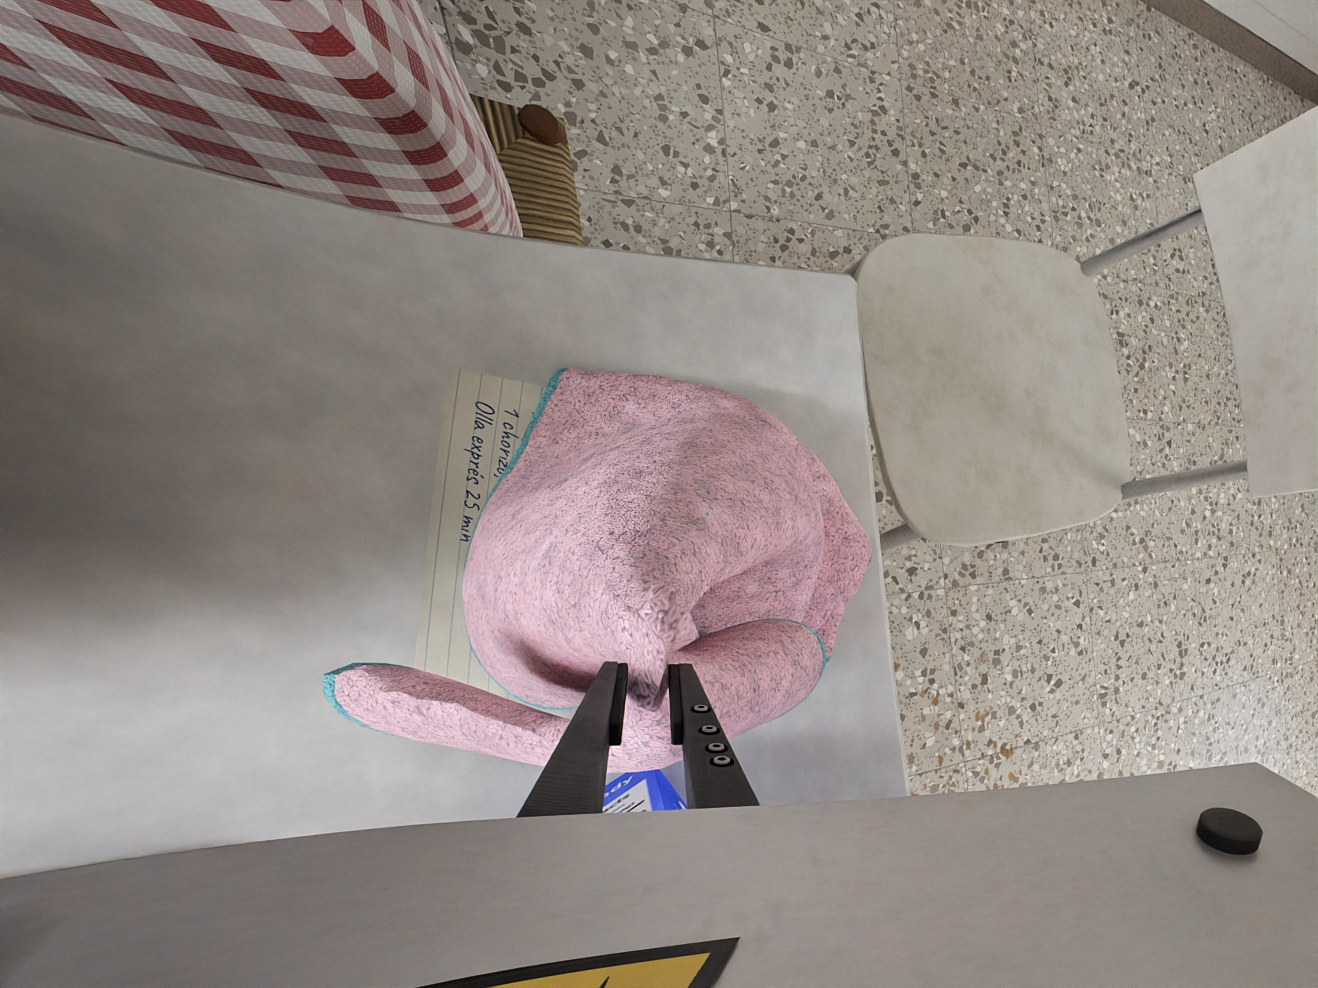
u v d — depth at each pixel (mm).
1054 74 1372
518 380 285
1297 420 690
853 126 1120
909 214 1189
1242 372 724
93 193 225
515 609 177
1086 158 1426
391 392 259
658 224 949
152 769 229
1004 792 62
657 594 131
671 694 123
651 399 292
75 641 222
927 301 729
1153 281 1544
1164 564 1568
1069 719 1418
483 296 276
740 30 1005
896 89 1164
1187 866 55
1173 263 1583
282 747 244
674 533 161
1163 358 1563
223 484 236
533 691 231
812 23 1071
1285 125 608
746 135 1017
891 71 1157
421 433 265
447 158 326
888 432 708
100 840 225
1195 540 1627
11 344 217
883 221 1161
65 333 221
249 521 239
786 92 1050
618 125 912
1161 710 1570
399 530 261
